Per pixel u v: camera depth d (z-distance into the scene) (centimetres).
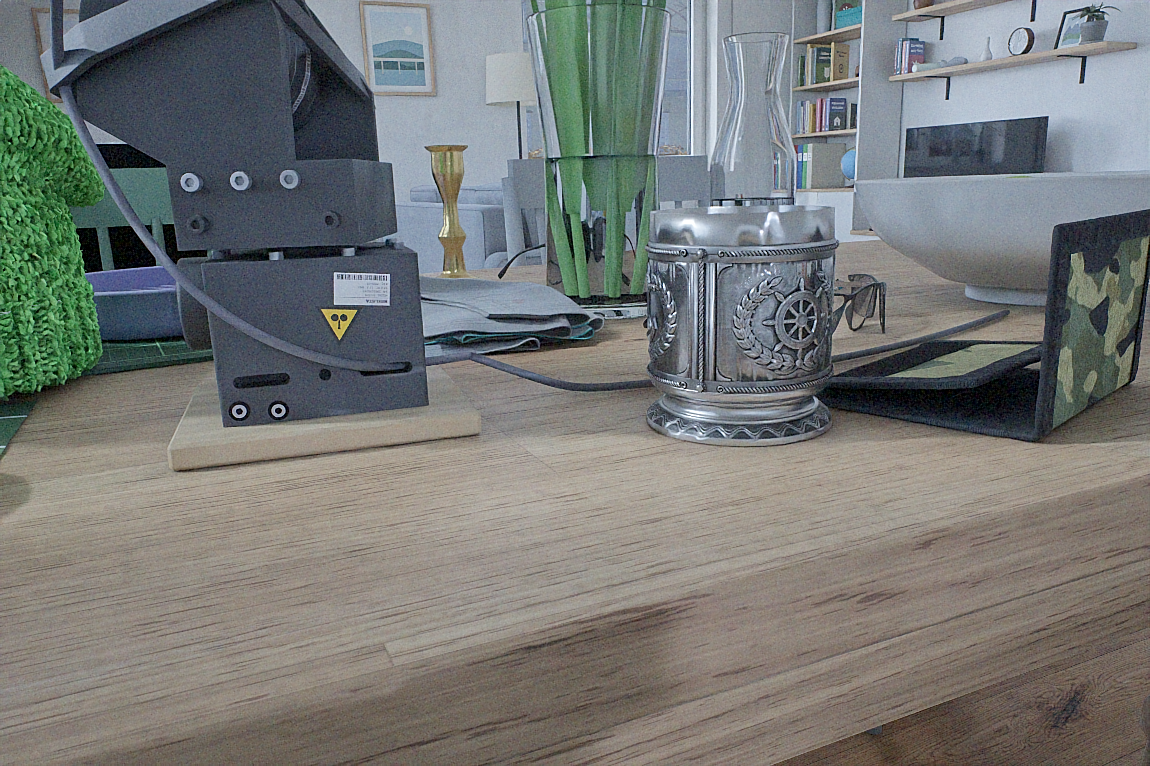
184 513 28.4
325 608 21.7
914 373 38.0
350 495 29.6
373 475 31.6
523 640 20.0
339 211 33.5
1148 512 29.2
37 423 40.4
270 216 33.5
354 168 33.4
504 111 522.0
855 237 546.2
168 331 59.5
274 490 30.3
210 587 23.1
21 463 34.4
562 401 41.2
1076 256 31.9
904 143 549.5
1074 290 32.3
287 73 32.8
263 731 17.8
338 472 32.0
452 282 64.7
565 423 37.5
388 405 36.4
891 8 527.2
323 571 23.8
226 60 32.1
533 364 49.8
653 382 36.0
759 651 23.1
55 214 46.2
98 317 58.5
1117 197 53.6
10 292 42.4
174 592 22.9
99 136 438.2
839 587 23.8
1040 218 55.7
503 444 34.8
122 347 57.7
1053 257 30.8
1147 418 35.5
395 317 35.7
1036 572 27.3
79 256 49.9
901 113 548.6
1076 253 31.8
